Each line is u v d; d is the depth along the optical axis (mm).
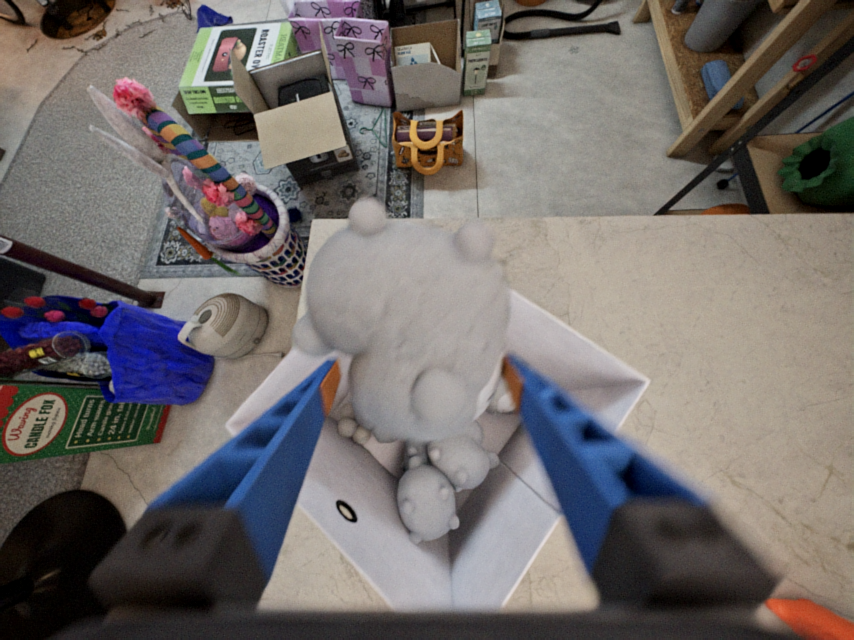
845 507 508
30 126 2151
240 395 1473
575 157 1653
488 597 283
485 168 1690
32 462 1484
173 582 51
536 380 110
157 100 2101
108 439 1220
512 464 469
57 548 1304
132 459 1440
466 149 1737
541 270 672
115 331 1087
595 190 1587
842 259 616
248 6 2285
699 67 1491
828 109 1128
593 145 1662
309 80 1481
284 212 1224
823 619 428
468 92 1820
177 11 2347
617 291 643
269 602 551
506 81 1844
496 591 278
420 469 424
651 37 1828
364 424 539
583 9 1944
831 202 880
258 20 2229
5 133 2161
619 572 58
